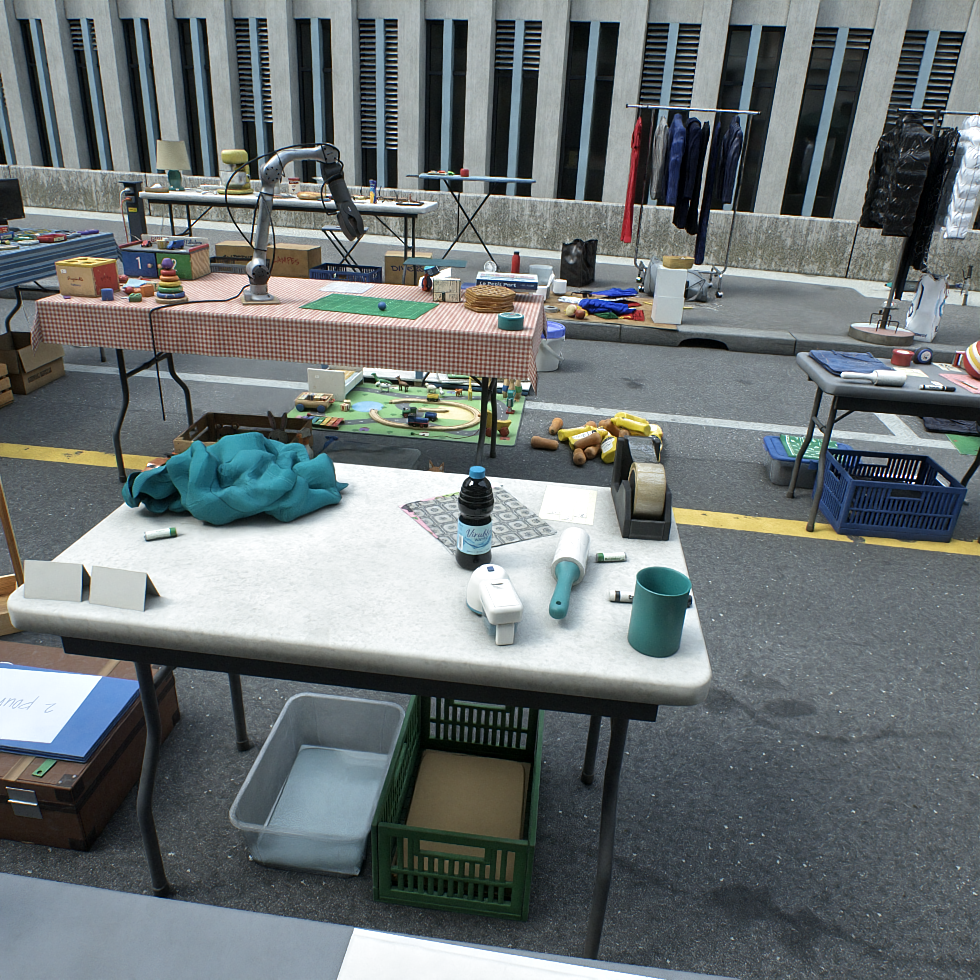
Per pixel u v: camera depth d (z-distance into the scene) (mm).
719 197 6833
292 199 5581
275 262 6669
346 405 3932
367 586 1142
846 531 2945
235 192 5686
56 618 1042
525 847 1337
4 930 627
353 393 4222
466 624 1066
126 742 1619
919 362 2976
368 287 3199
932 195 5195
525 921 1420
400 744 1541
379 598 1114
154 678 1343
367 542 1264
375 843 1375
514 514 1377
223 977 604
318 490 1352
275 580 1144
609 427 3603
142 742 1688
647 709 1044
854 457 3162
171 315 2667
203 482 1264
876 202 5448
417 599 1117
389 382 4323
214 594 1101
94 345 2746
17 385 3944
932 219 5183
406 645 1015
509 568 1210
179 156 5692
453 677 1006
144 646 1098
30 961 605
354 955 623
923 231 5273
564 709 1060
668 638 1005
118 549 1202
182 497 1292
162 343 2709
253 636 1018
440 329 2584
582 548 1187
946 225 5013
